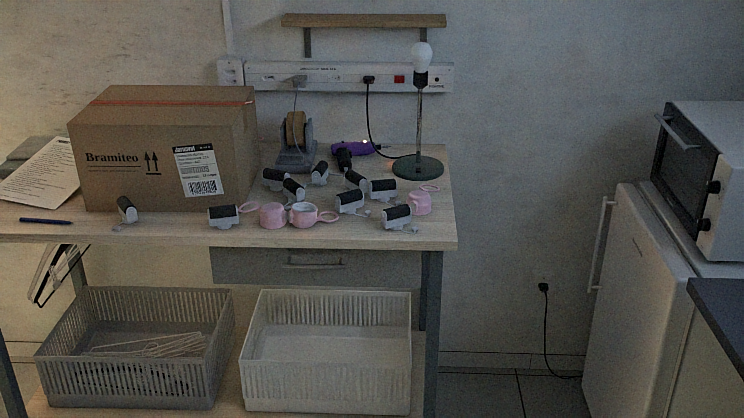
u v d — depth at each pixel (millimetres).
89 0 2034
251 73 2072
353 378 2037
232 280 1796
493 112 2135
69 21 2066
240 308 2534
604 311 2186
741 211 1596
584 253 2356
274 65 2057
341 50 2066
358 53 2068
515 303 2466
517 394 2482
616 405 2058
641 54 2032
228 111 1767
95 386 2220
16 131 2242
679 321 1686
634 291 1913
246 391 2128
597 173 2215
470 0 1981
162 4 2029
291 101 2149
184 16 2042
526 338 2536
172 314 2406
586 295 2436
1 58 2130
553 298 2448
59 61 2125
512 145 2183
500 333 2531
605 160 2193
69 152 2013
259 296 2302
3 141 2261
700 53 2023
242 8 2023
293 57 2083
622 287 2015
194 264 2452
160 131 1695
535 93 2101
